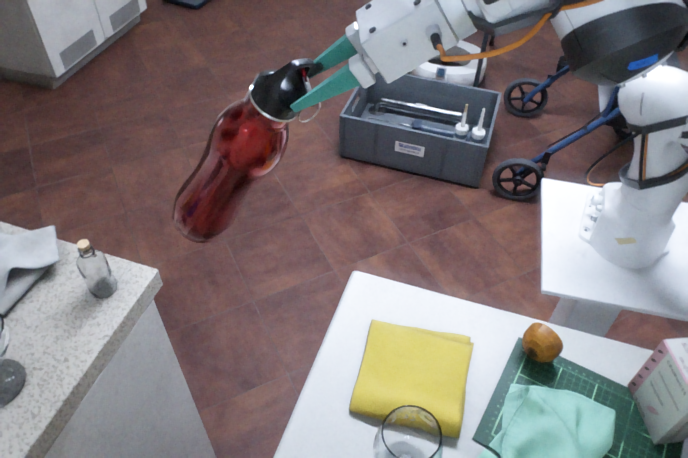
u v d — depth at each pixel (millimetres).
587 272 1119
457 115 2462
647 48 449
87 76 2818
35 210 2155
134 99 2683
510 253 2053
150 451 970
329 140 2490
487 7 394
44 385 711
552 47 3117
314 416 724
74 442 742
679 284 1102
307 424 716
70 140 2458
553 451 672
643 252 1104
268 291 1912
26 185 2252
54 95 2698
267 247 2049
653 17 441
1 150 2403
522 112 2634
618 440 704
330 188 2274
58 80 2745
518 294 1924
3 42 2600
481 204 2228
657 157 971
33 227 2093
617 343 808
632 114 962
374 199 2235
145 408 915
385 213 2183
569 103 2736
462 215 2183
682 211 1247
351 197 2240
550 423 693
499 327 824
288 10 3355
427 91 2492
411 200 2236
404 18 422
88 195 2219
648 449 696
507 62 2990
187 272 1961
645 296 1080
